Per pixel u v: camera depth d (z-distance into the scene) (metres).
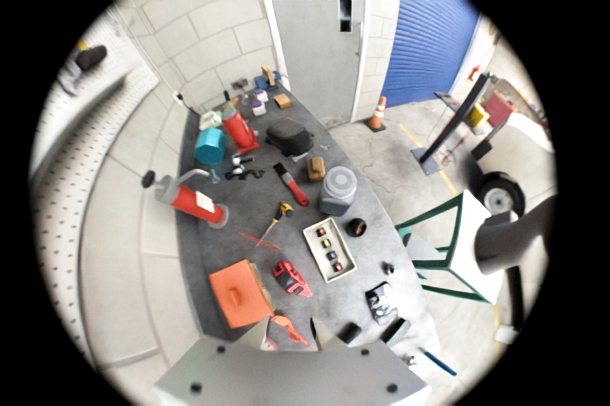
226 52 0.633
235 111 0.416
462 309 0.596
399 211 1.205
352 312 0.294
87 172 0.103
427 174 1.280
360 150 1.544
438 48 0.806
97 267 0.091
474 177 1.119
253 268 0.361
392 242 0.351
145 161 0.308
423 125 1.592
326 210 0.388
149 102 0.342
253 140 0.561
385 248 0.348
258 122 0.634
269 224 0.430
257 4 0.397
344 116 1.617
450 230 0.996
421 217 0.701
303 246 0.390
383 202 1.270
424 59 1.028
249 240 0.418
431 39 0.705
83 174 0.094
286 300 0.335
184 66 0.577
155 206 0.311
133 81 0.223
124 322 0.087
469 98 0.466
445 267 0.315
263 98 0.683
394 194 1.280
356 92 1.308
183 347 0.163
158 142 0.387
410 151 1.445
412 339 0.210
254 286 0.307
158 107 0.402
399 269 0.316
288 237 0.406
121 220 0.186
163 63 0.430
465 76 1.137
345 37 0.731
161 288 0.218
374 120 1.568
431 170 1.288
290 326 0.293
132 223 0.215
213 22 0.413
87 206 0.104
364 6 0.454
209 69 0.687
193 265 0.350
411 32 0.687
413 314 0.247
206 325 0.257
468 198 0.357
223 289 0.310
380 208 0.396
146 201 0.282
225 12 0.383
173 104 0.530
